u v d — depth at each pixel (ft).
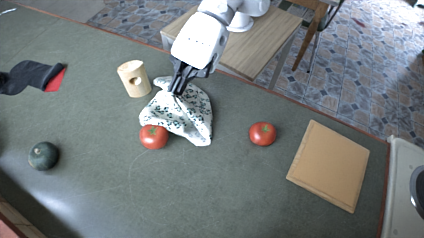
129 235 1.351
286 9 5.165
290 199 1.505
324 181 1.527
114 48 2.215
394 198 1.507
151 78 2.014
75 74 2.029
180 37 1.469
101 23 7.009
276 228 1.404
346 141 1.695
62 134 1.699
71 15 6.330
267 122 1.660
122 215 1.414
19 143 1.636
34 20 2.525
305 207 1.476
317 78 5.979
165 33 2.494
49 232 1.312
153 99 1.800
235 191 1.529
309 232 1.388
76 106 1.841
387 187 1.569
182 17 2.652
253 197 1.510
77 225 1.355
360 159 1.617
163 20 7.066
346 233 1.377
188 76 1.473
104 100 1.880
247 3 1.464
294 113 1.869
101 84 1.969
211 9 1.320
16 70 2.048
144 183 1.535
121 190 1.501
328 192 1.485
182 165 1.614
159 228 1.386
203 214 1.444
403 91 5.931
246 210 1.464
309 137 1.706
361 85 5.943
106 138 1.698
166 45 2.676
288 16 2.755
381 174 1.599
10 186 1.449
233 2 1.334
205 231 1.388
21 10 2.666
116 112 1.822
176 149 1.675
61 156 1.602
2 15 2.614
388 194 1.526
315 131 1.734
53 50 2.211
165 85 1.697
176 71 1.502
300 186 1.553
